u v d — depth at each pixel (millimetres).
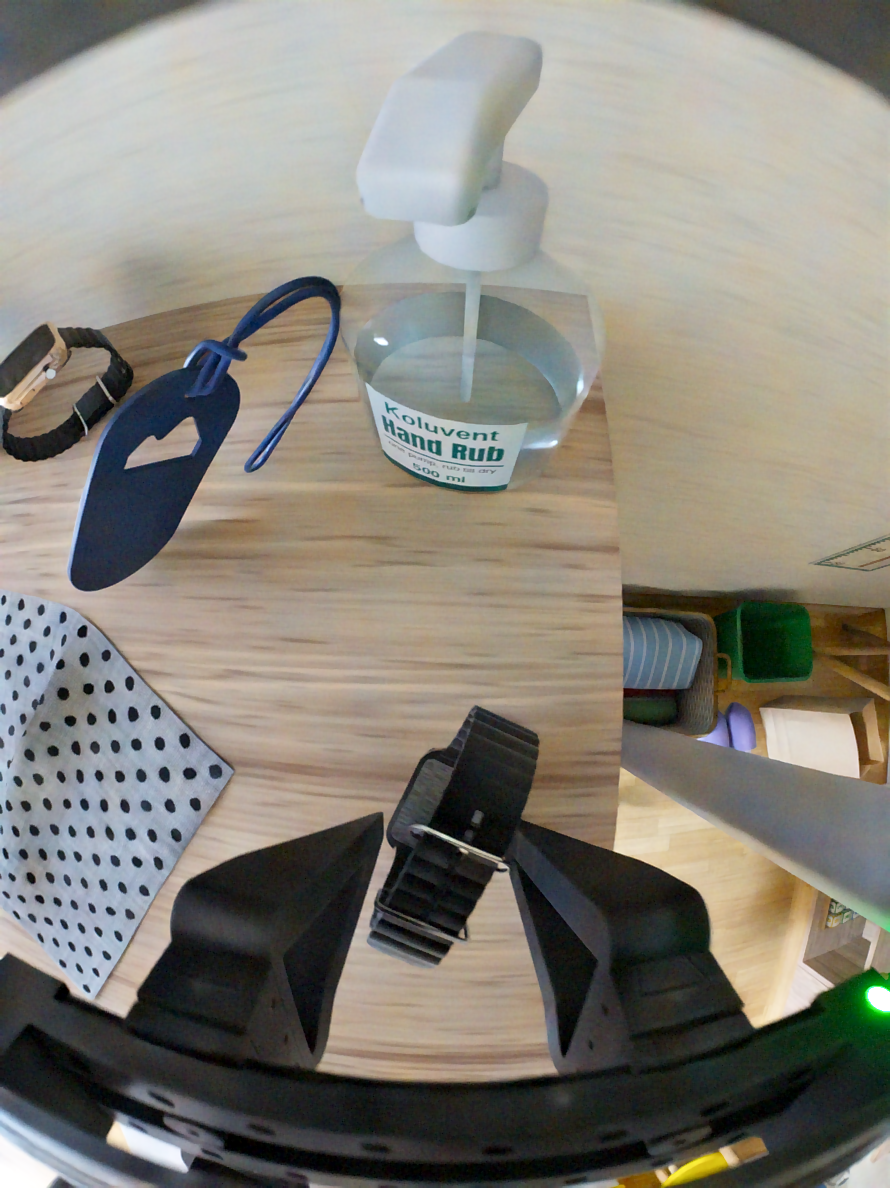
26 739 143
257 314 94
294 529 175
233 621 169
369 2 59
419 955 98
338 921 88
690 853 989
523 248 80
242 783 158
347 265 186
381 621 169
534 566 172
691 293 181
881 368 184
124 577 162
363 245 173
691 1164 548
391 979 144
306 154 120
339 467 180
